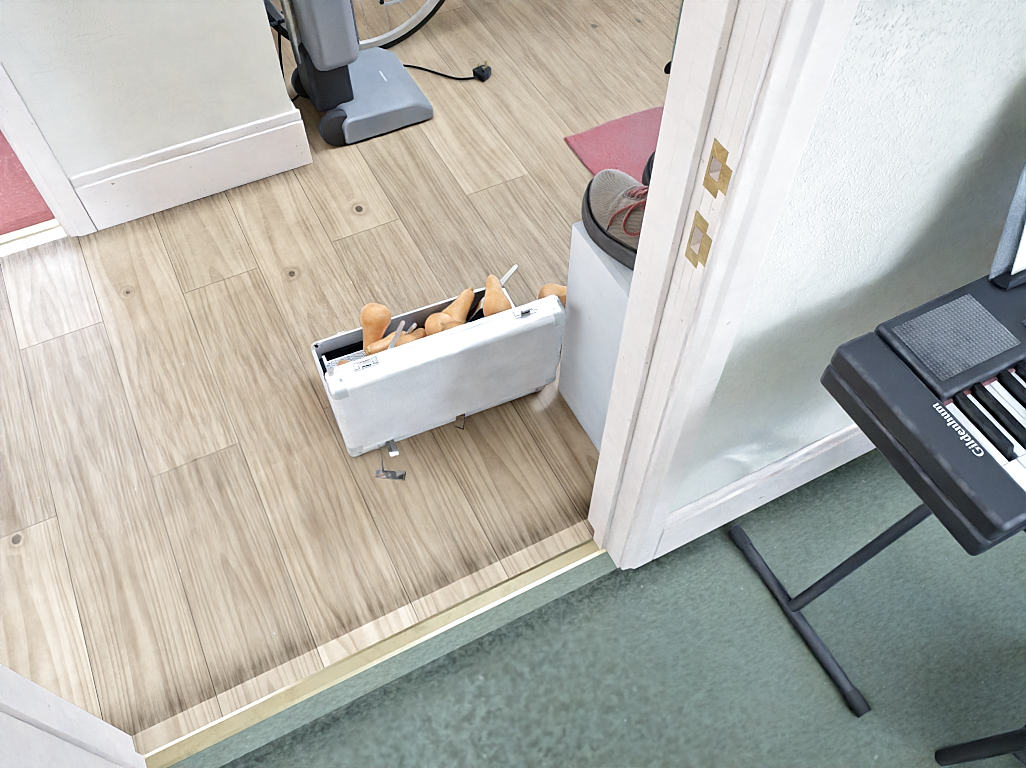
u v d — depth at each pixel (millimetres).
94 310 2002
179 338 1957
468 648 1557
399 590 1619
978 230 1197
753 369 1200
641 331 1098
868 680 1530
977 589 1628
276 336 1962
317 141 2347
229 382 1888
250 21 1935
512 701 1505
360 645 1559
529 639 1568
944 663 1548
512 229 2162
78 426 1821
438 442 1805
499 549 1668
